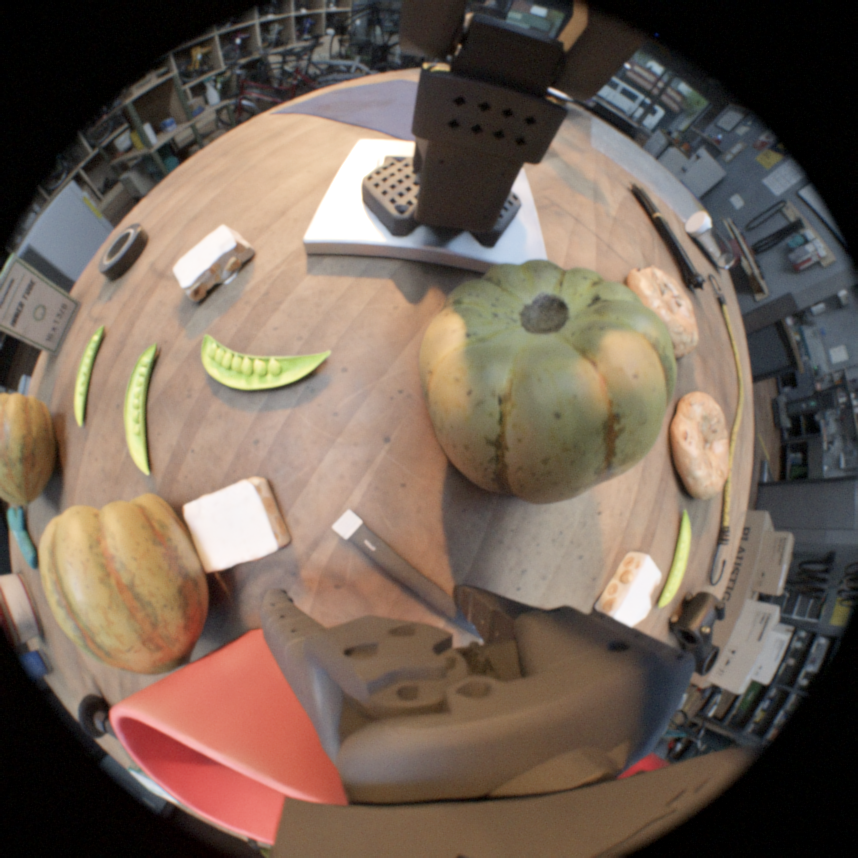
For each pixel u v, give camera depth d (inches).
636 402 2.06
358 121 6.65
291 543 4.76
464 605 3.92
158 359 4.65
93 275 4.19
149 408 4.49
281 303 5.29
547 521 5.55
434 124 2.03
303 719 2.16
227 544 3.84
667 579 5.97
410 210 4.74
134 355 4.50
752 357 40.47
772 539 19.76
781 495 44.21
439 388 2.91
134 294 4.60
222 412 4.83
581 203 7.53
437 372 3.00
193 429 4.67
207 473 4.63
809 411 43.35
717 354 7.96
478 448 2.84
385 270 5.73
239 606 4.36
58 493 3.32
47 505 3.04
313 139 6.23
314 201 5.77
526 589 5.30
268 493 4.47
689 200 13.05
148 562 2.26
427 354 3.19
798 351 23.69
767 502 50.76
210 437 4.73
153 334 4.66
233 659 2.72
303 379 5.17
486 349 2.74
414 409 5.42
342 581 4.81
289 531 4.78
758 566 20.86
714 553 6.55
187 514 3.70
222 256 4.44
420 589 4.76
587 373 2.12
